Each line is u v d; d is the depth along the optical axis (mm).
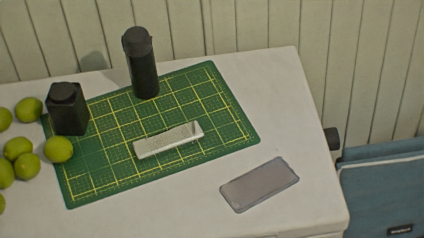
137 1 1561
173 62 1574
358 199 1718
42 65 1678
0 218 1285
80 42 1636
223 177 1324
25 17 1550
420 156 1657
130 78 1457
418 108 2012
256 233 1236
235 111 1444
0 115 1415
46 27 1584
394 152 1695
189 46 1696
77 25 1592
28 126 1459
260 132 1401
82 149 1396
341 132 2054
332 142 1639
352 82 1885
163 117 1446
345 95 1921
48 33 1599
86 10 1561
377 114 2008
